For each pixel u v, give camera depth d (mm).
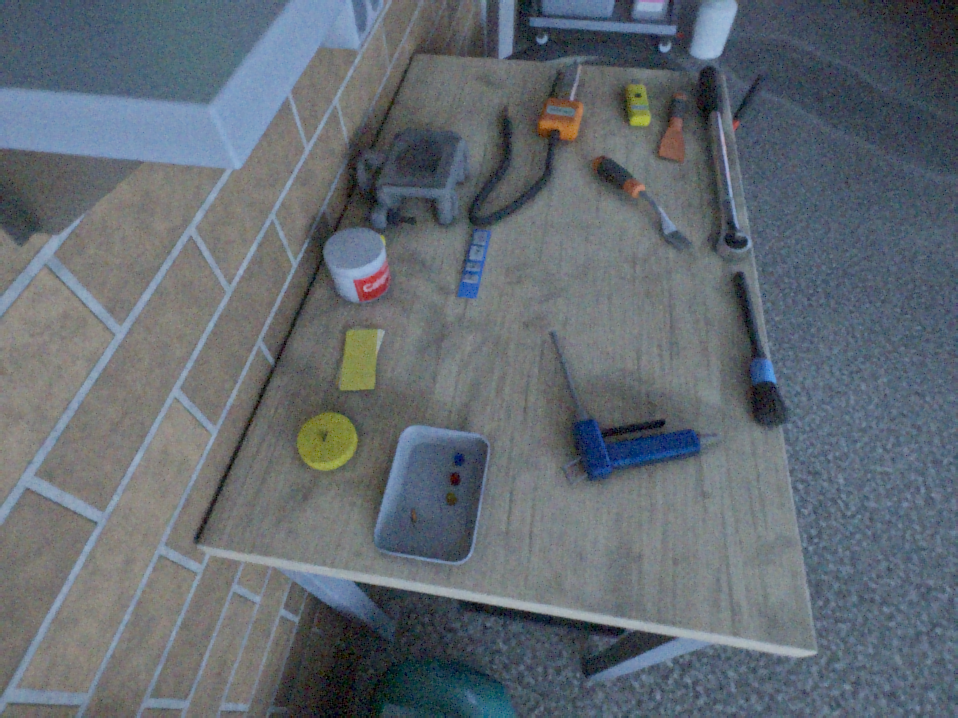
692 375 646
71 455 387
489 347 673
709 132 913
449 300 717
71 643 409
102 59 137
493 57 2502
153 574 493
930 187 2180
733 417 614
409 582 521
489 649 1286
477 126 933
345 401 633
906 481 1500
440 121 943
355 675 1249
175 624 536
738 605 505
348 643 1158
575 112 897
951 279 1907
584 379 645
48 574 381
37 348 350
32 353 347
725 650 1277
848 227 2060
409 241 779
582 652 1280
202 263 507
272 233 626
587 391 636
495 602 528
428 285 732
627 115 944
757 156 2308
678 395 631
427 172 762
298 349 676
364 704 1229
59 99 129
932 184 2190
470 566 528
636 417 616
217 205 518
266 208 607
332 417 601
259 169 582
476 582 520
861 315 1824
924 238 2021
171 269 466
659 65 1508
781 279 1920
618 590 514
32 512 362
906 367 1707
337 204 803
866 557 1389
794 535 539
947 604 1325
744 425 608
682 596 510
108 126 134
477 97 983
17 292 332
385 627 1201
